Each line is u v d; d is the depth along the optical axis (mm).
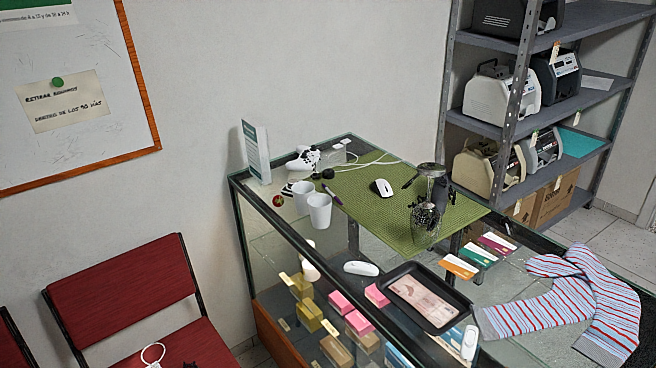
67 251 1314
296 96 1566
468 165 2105
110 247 1390
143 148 1305
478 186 2096
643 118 2418
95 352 1523
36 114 1105
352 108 1751
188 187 1464
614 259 2403
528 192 2158
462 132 2279
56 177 1191
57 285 1260
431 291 999
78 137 1187
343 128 1768
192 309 1701
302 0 1421
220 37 1313
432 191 1233
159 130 1323
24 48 1035
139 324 1583
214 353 1460
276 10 1382
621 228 2627
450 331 1163
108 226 1356
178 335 1530
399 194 1347
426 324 920
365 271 1046
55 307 1281
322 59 1565
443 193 1200
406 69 1838
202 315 1615
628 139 2519
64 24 1060
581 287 983
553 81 2000
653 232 2584
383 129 1911
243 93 1437
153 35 1201
